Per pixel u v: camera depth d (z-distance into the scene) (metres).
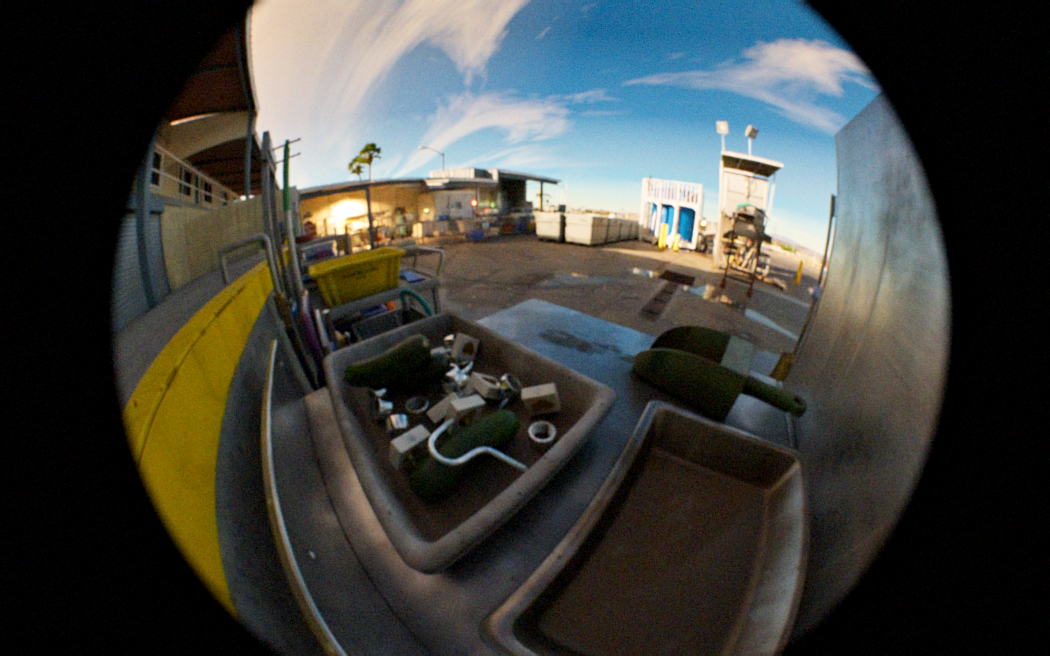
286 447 0.149
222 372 0.132
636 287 3.981
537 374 0.370
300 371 0.661
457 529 0.141
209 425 0.074
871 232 0.092
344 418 0.228
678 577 0.122
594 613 0.106
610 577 0.139
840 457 0.099
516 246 7.764
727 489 0.200
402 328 0.444
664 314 2.926
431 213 11.388
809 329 0.298
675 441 0.268
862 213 0.106
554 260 5.746
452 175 10.857
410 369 0.321
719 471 0.224
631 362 0.481
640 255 7.212
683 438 0.261
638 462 0.238
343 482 0.211
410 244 6.891
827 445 0.137
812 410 0.211
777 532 0.105
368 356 0.393
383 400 0.292
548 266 5.138
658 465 0.257
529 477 0.191
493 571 0.152
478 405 0.289
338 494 0.193
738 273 6.269
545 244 8.313
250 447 0.140
